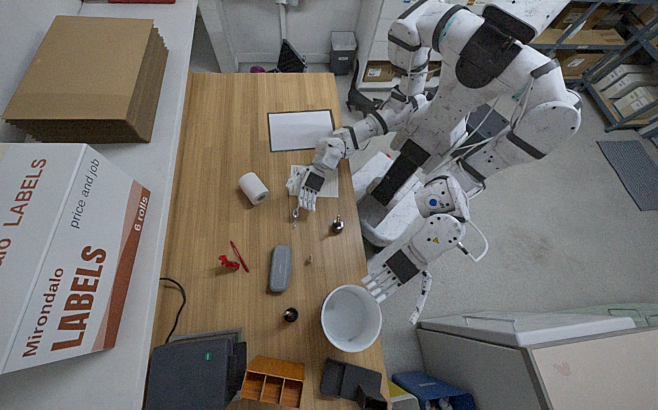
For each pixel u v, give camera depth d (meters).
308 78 1.277
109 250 0.328
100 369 0.323
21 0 0.453
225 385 0.647
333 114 1.198
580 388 0.811
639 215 2.201
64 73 0.415
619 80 2.466
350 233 0.970
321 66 2.571
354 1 2.102
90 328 0.296
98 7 0.589
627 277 1.957
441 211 0.565
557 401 0.791
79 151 0.289
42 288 0.241
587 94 2.785
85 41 0.447
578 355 0.850
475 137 1.963
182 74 0.532
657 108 2.367
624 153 2.472
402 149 1.040
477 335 1.115
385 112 0.925
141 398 0.327
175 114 0.490
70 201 0.273
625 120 2.416
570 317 1.108
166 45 0.561
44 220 0.256
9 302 0.225
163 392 0.627
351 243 0.955
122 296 0.350
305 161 1.080
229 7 2.041
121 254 0.349
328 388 0.761
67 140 0.437
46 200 0.264
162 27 0.583
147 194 0.412
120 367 0.326
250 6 2.051
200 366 0.656
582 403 0.795
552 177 2.279
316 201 1.010
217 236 0.919
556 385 0.808
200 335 0.783
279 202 0.994
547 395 0.797
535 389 0.825
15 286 0.230
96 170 0.309
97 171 0.311
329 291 0.879
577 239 2.050
